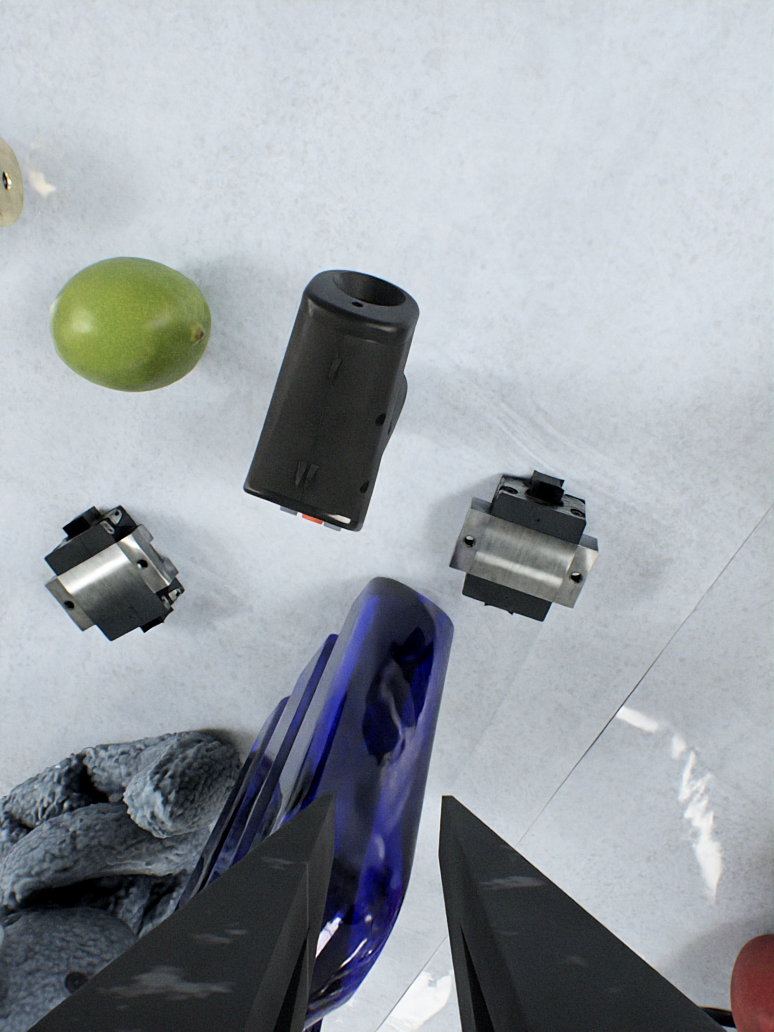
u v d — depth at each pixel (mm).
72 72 385
